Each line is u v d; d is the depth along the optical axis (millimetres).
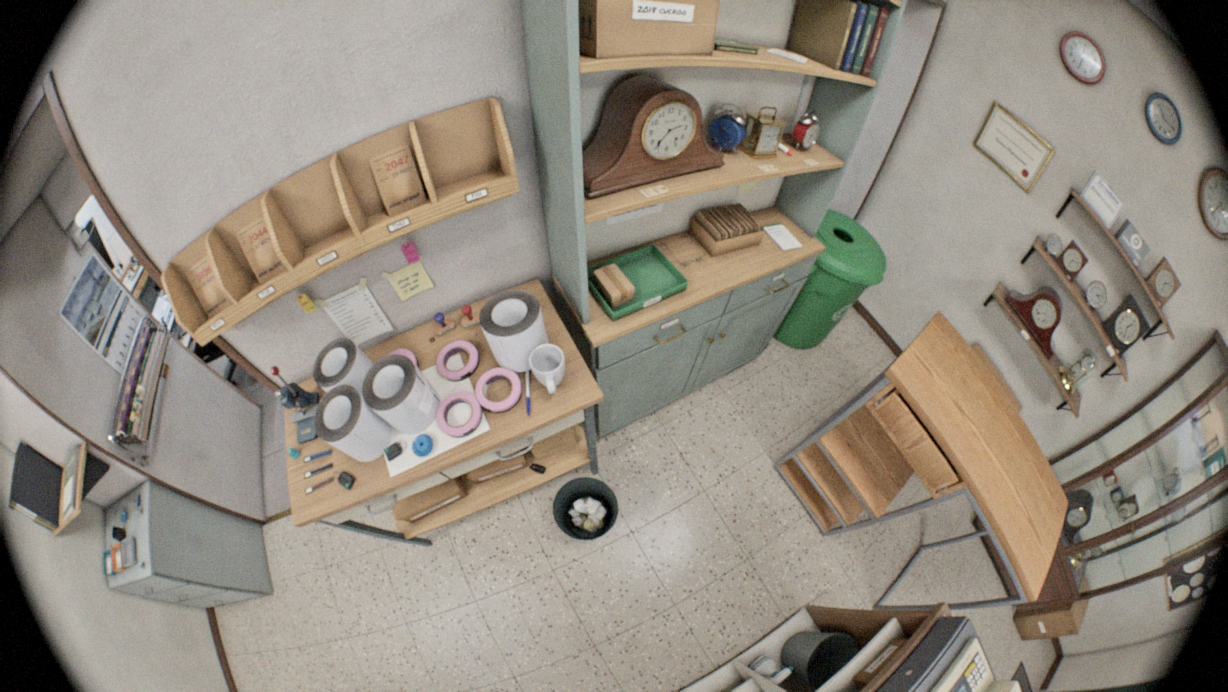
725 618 1293
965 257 1385
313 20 311
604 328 1041
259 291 538
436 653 1133
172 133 244
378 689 959
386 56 456
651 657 1198
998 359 1341
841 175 1067
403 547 1406
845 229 1644
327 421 702
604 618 1301
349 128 525
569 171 652
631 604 1340
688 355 1452
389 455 790
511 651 1186
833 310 1745
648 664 1178
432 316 1050
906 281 1835
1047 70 455
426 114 600
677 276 1142
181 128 256
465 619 1250
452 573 1367
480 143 714
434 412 858
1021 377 1203
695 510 1586
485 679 1092
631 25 457
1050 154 667
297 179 522
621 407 1535
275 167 474
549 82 551
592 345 1027
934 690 339
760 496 1618
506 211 909
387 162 619
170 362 932
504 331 833
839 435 1301
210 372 1275
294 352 826
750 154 949
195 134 290
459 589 1328
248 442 1465
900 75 1198
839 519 1328
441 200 667
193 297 478
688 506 1597
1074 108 426
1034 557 492
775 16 691
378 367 774
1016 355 1216
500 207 889
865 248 1575
